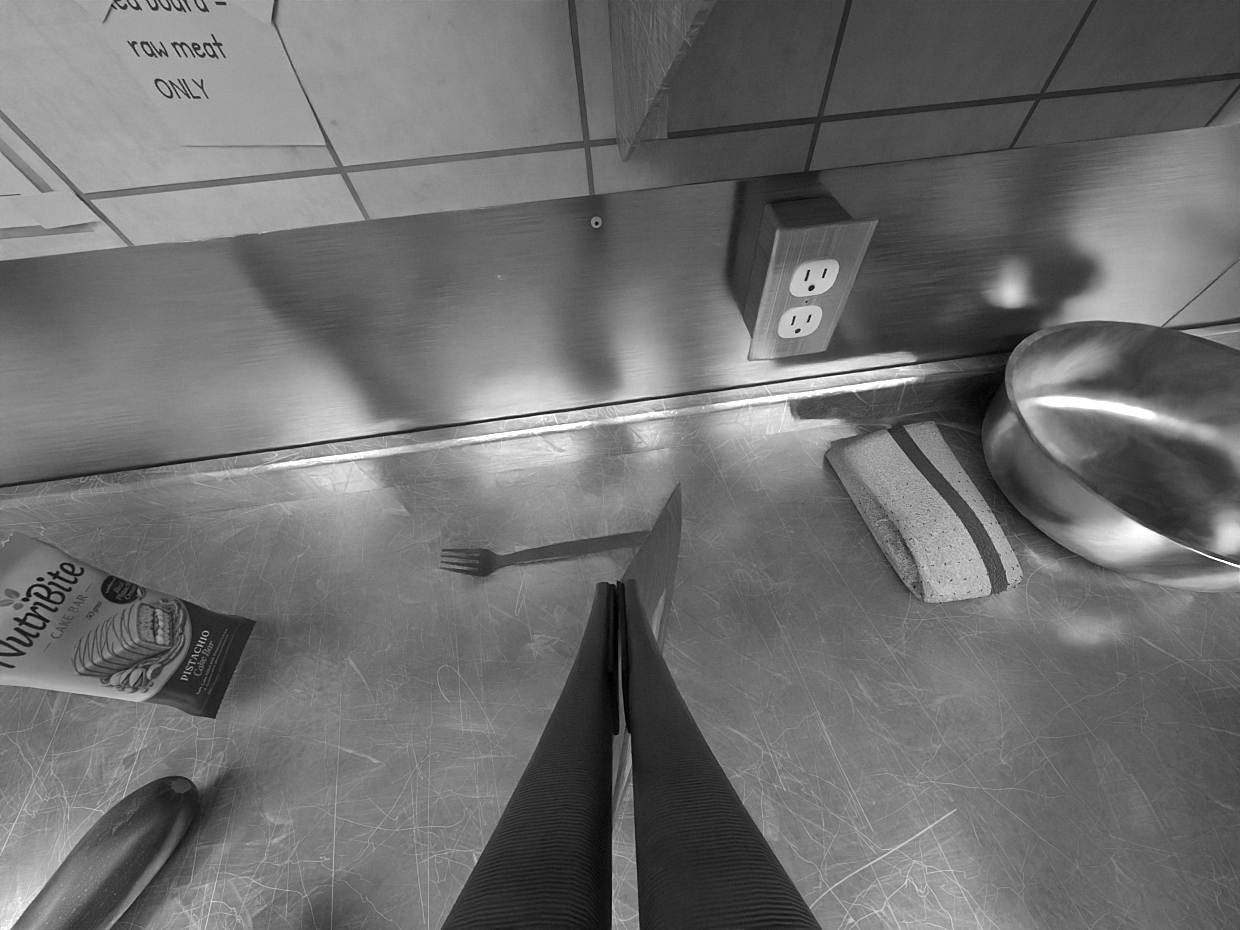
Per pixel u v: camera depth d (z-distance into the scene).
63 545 0.464
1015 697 0.347
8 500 0.429
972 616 0.384
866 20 0.248
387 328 0.359
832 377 0.477
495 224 0.306
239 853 0.312
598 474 0.488
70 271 0.292
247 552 0.450
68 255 0.284
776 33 0.247
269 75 0.230
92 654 0.279
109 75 0.223
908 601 0.393
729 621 0.390
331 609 0.412
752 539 0.435
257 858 0.310
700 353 0.429
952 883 0.288
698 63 0.252
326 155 0.262
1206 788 0.310
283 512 0.476
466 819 0.317
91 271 0.294
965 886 0.287
